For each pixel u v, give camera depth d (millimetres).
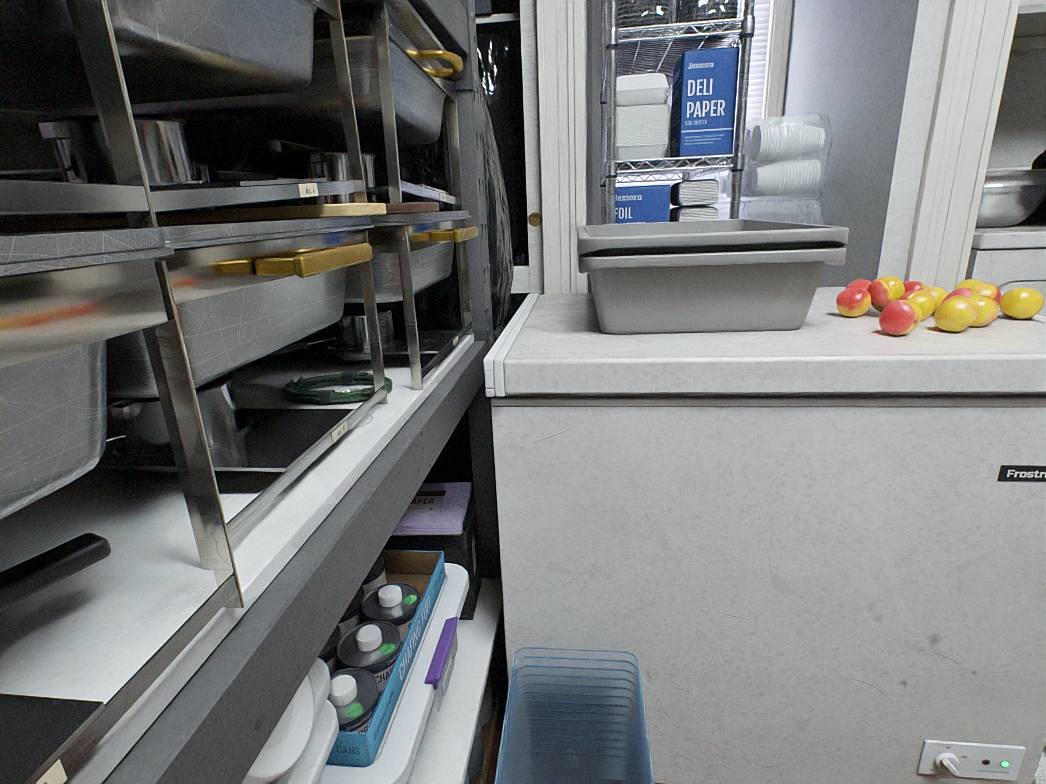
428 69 758
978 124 1325
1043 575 819
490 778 1080
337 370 839
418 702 718
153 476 515
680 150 1492
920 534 823
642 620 929
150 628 322
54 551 312
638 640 942
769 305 881
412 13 637
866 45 1521
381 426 611
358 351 827
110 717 242
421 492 1121
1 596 281
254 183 411
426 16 716
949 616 858
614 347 848
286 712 427
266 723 337
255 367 877
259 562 379
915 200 1401
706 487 842
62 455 240
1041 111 2081
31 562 302
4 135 908
